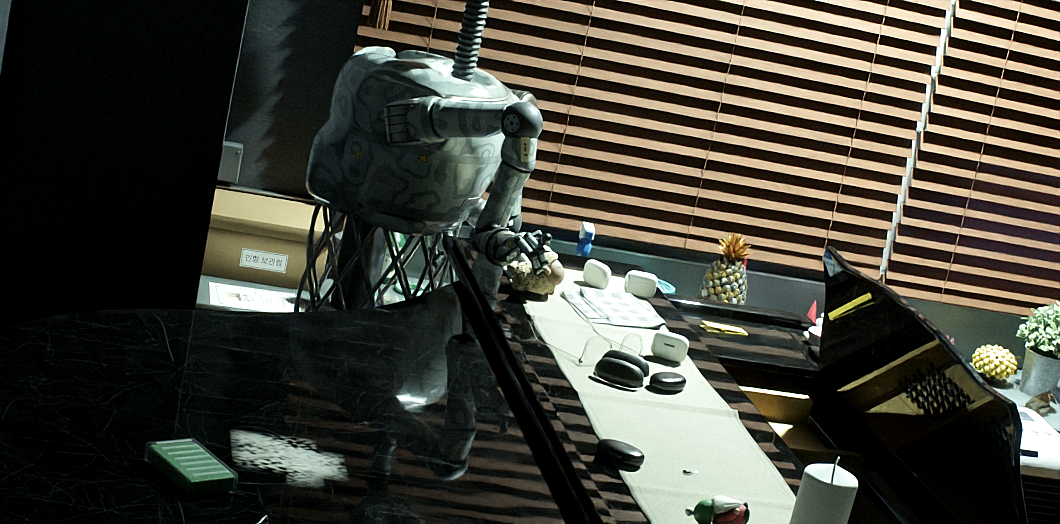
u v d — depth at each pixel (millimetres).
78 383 2288
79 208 3242
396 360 2655
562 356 2768
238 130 3875
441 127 3036
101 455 2089
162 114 3220
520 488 2283
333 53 3864
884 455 3008
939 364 2606
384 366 2618
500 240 2960
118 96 3194
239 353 2534
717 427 2603
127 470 2066
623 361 2696
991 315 4360
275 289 3733
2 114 3162
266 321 2694
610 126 3994
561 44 3907
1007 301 4320
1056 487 3626
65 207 3237
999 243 4281
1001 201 4226
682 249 4208
